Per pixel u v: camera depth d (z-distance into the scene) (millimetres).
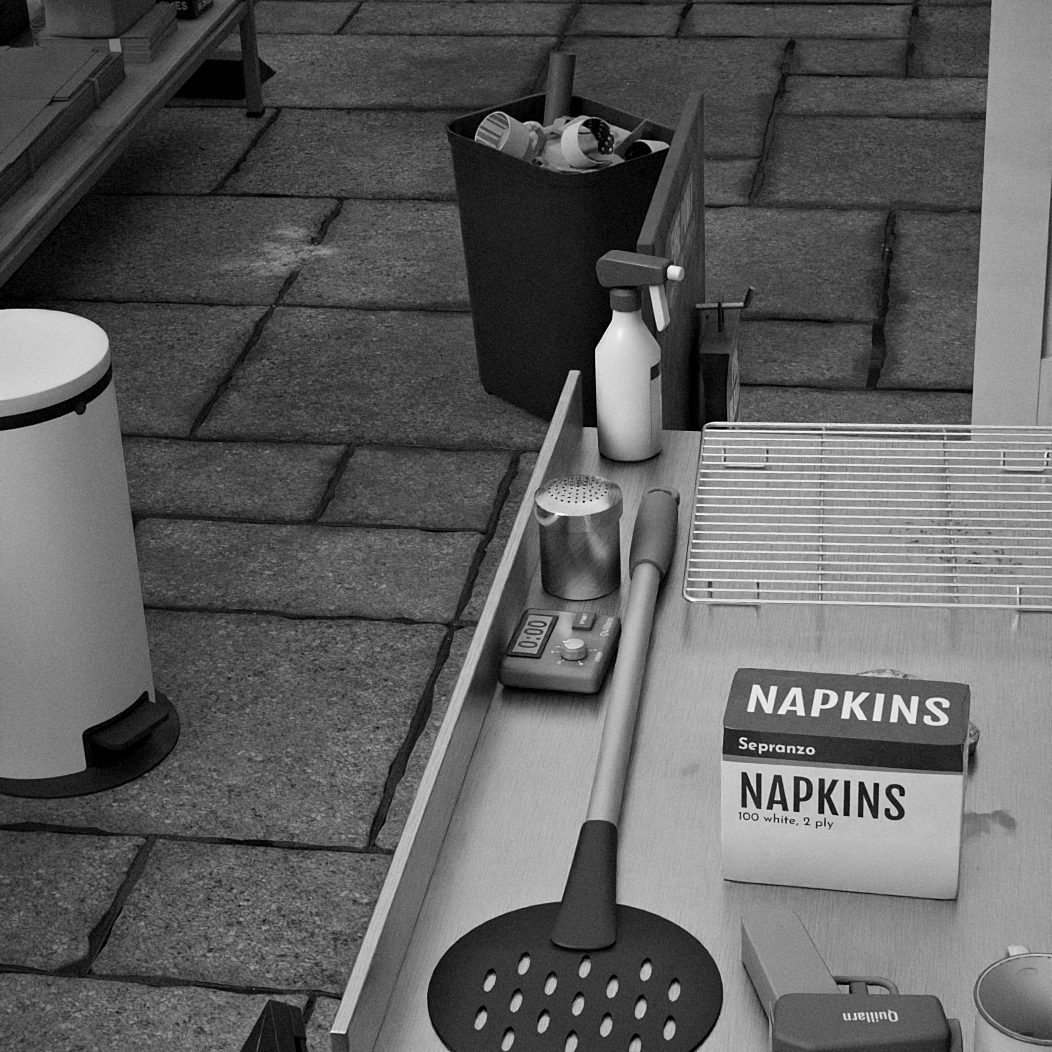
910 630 2083
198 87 6128
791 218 5261
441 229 5292
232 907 3212
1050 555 2186
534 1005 1668
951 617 2099
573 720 1983
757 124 5796
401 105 6029
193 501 4226
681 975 1689
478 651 1966
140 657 3509
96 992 3070
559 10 6675
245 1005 3035
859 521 2256
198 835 3361
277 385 4629
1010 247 3928
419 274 5077
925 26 6411
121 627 3444
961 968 1688
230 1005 3036
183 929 3176
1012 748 1921
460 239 5237
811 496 2303
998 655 2042
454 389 4579
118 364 4744
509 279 4349
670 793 1887
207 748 3546
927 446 2383
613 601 2147
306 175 5623
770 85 6041
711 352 2775
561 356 4311
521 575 2134
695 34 6434
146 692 3538
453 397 4549
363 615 3866
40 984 3088
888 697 1750
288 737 3563
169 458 4377
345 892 3230
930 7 6555
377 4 6796
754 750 1728
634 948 1718
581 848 1788
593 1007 1663
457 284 5022
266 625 3847
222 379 4666
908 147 5615
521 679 2015
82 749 3463
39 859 3324
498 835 1848
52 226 4665
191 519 4179
